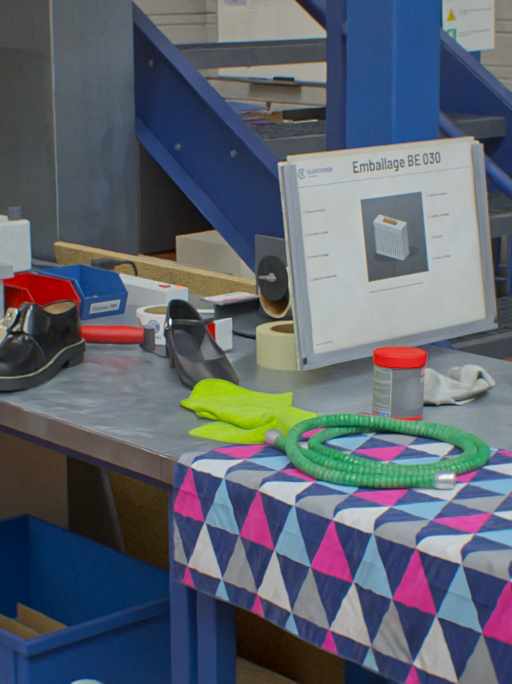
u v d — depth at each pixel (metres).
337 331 2.609
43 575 3.517
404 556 1.928
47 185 3.735
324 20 4.715
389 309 2.683
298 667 3.595
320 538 2.029
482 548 1.871
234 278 3.255
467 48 4.636
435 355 2.810
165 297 3.159
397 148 2.688
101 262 3.323
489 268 2.831
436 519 1.976
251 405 2.483
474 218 2.810
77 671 2.955
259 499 2.108
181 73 3.775
